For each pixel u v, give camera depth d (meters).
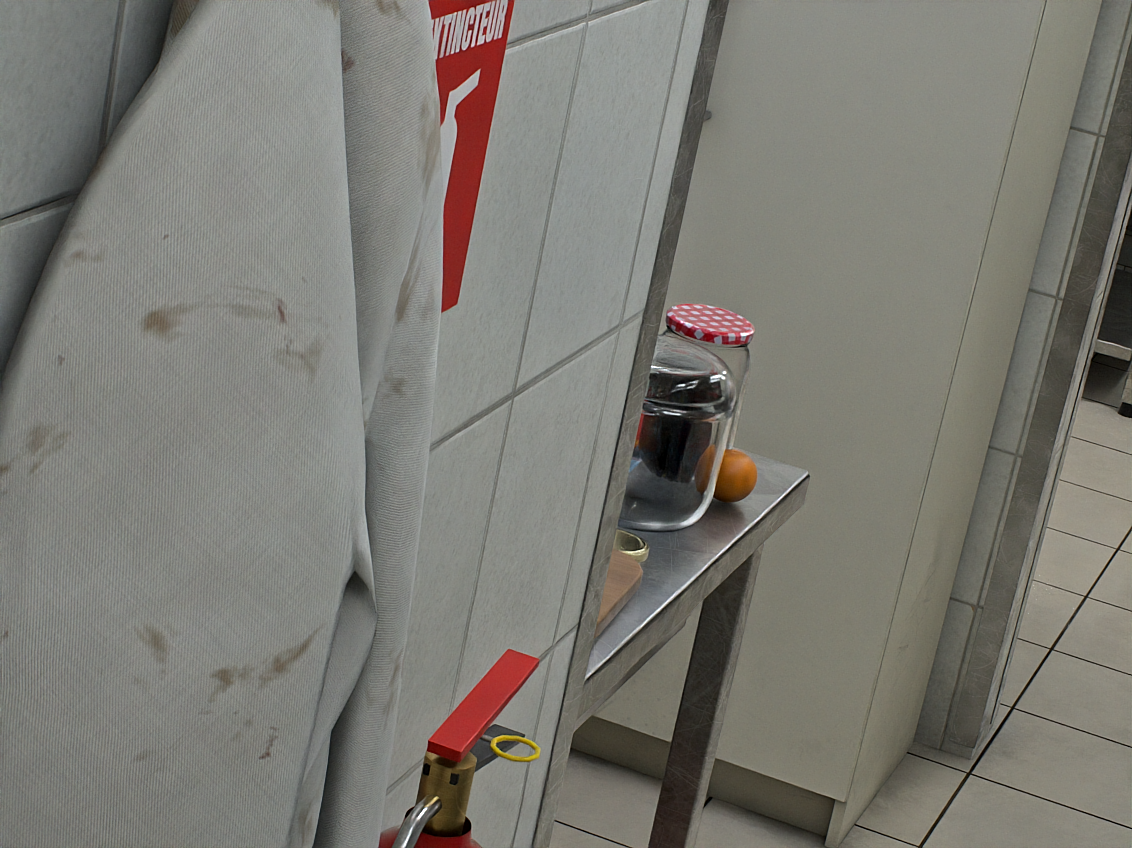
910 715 4.445
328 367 1.251
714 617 2.925
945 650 4.513
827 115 3.879
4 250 1.206
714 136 3.942
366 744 1.432
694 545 2.664
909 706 4.409
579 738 4.298
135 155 1.188
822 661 4.075
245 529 1.253
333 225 1.237
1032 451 4.383
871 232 3.897
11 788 1.266
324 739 1.341
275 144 1.205
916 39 3.811
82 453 1.222
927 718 4.551
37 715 1.257
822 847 4.164
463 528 1.873
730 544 2.690
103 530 1.235
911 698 4.405
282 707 1.292
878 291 3.914
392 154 1.300
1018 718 4.730
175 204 1.197
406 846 1.685
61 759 1.266
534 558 2.039
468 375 1.795
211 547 1.250
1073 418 4.483
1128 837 4.391
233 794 1.297
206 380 1.224
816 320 3.955
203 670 1.269
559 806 4.125
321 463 1.261
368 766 1.438
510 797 2.161
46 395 1.210
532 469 1.974
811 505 4.023
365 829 1.452
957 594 4.483
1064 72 4.043
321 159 1.223
